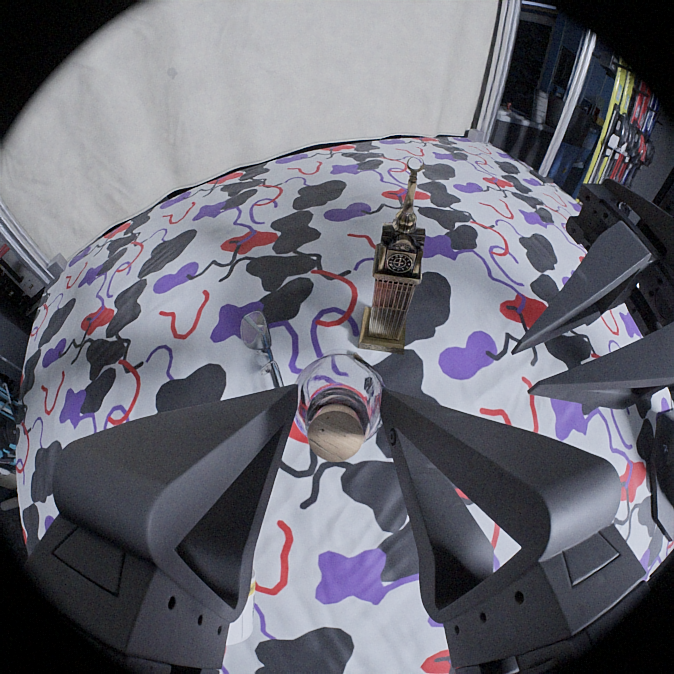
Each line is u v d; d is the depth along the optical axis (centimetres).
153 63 20.9
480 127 59.8
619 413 20.8
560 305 7.1
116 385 23.9
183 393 23.8
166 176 43.0
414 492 6.1
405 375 24.7
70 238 35.5
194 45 21.7
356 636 12.6
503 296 29.5
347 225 36.0
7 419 24.7
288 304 29.0
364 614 13.9
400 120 55.6
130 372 24.8
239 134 42.8
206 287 30.7
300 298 29.4
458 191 42.5
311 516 18.5
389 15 27.1
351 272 31.2
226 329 27.5
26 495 14.4
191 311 28.9
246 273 31.6
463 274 31.2
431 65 40.9
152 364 25.3
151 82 24.1
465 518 5.3
